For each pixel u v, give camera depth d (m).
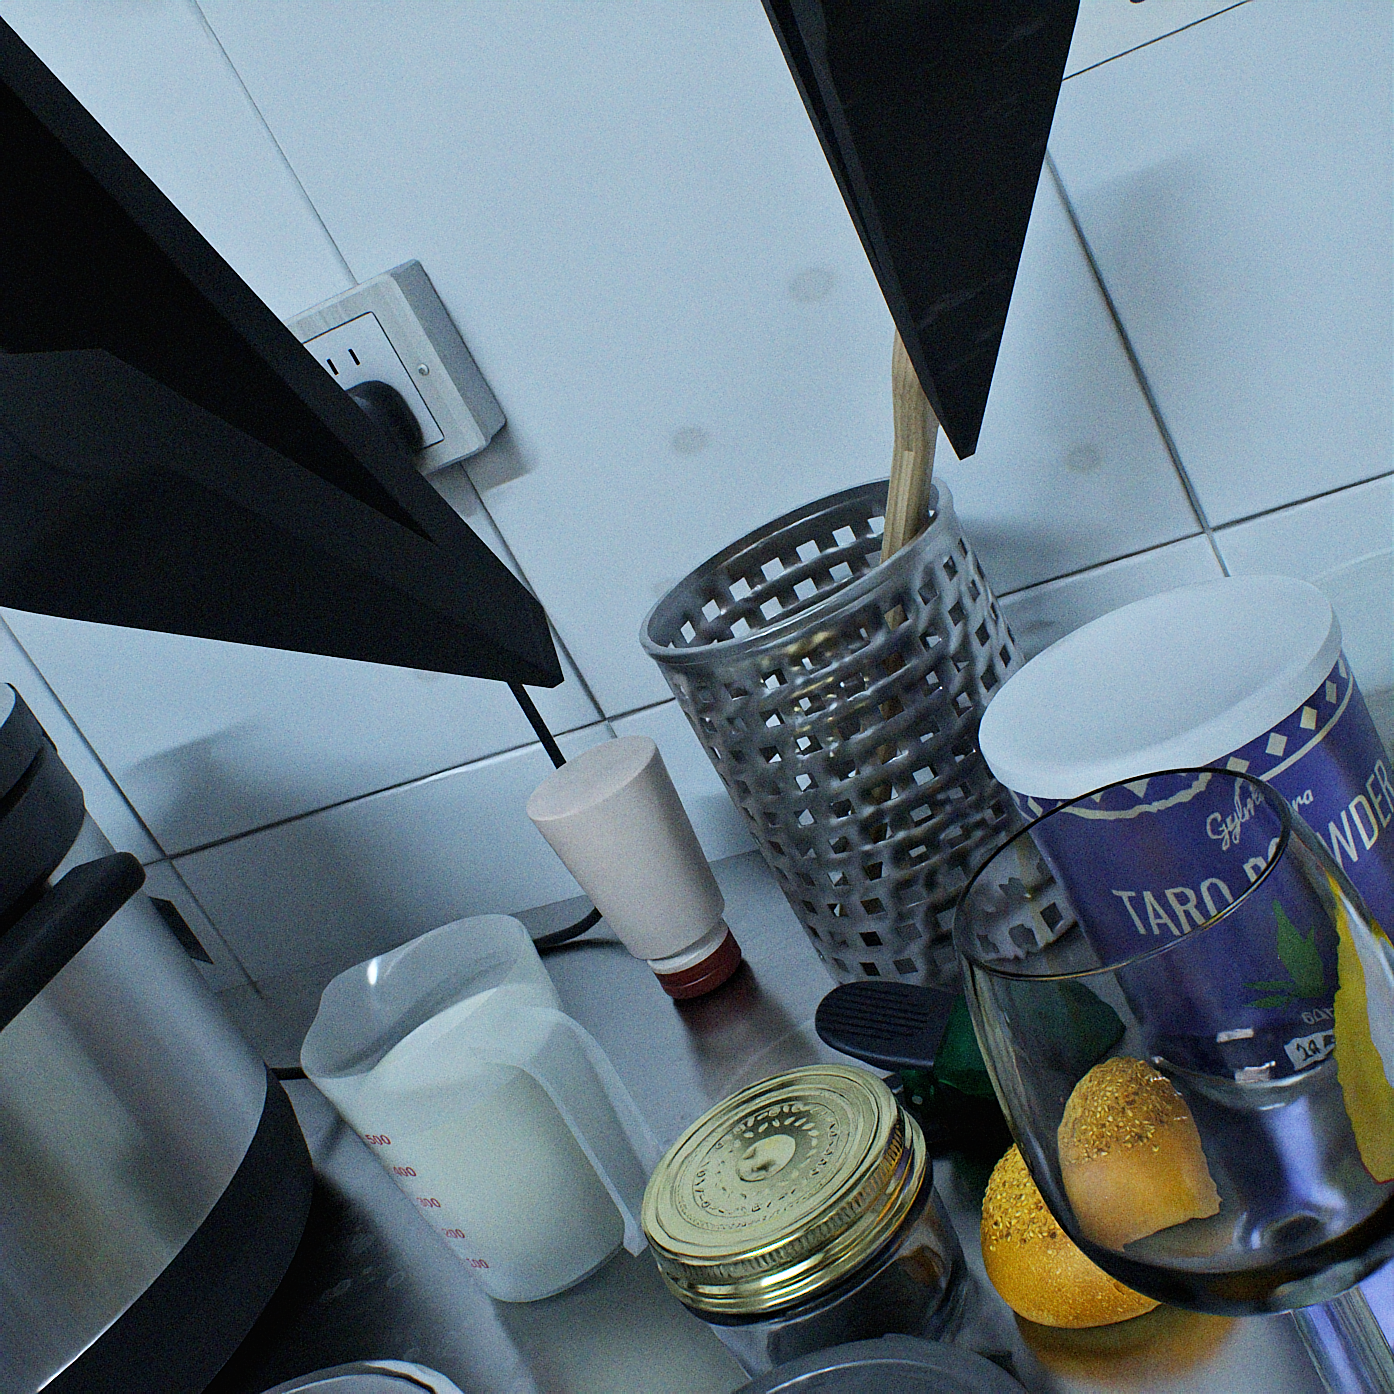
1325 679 0.541
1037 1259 0.556
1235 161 0.716
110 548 0.146
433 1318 0.724
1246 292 0.739
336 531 0.160
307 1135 0.906
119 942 0.753
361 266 0.857
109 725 1.051
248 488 0.150
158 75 0.841
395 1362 0.591
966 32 0.131
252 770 1.034
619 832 0.795
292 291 0.874
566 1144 0.685
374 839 1.032
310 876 1.061
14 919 0.704
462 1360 0.693
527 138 0.801
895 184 0.142
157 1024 0.754
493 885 1.021
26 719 0.767
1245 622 0.574
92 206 0.158
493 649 0.177
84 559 0.146
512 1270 0.695
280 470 0.157
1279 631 0.559
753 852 0.941
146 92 0.847
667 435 0.850
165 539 0.147
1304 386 0.750
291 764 1.023
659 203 0.796
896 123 0.137
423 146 0.818
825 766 0.698
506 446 0.880
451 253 0.839
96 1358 0.700
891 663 0.728
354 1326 0.746
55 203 0.157
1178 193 0.728
